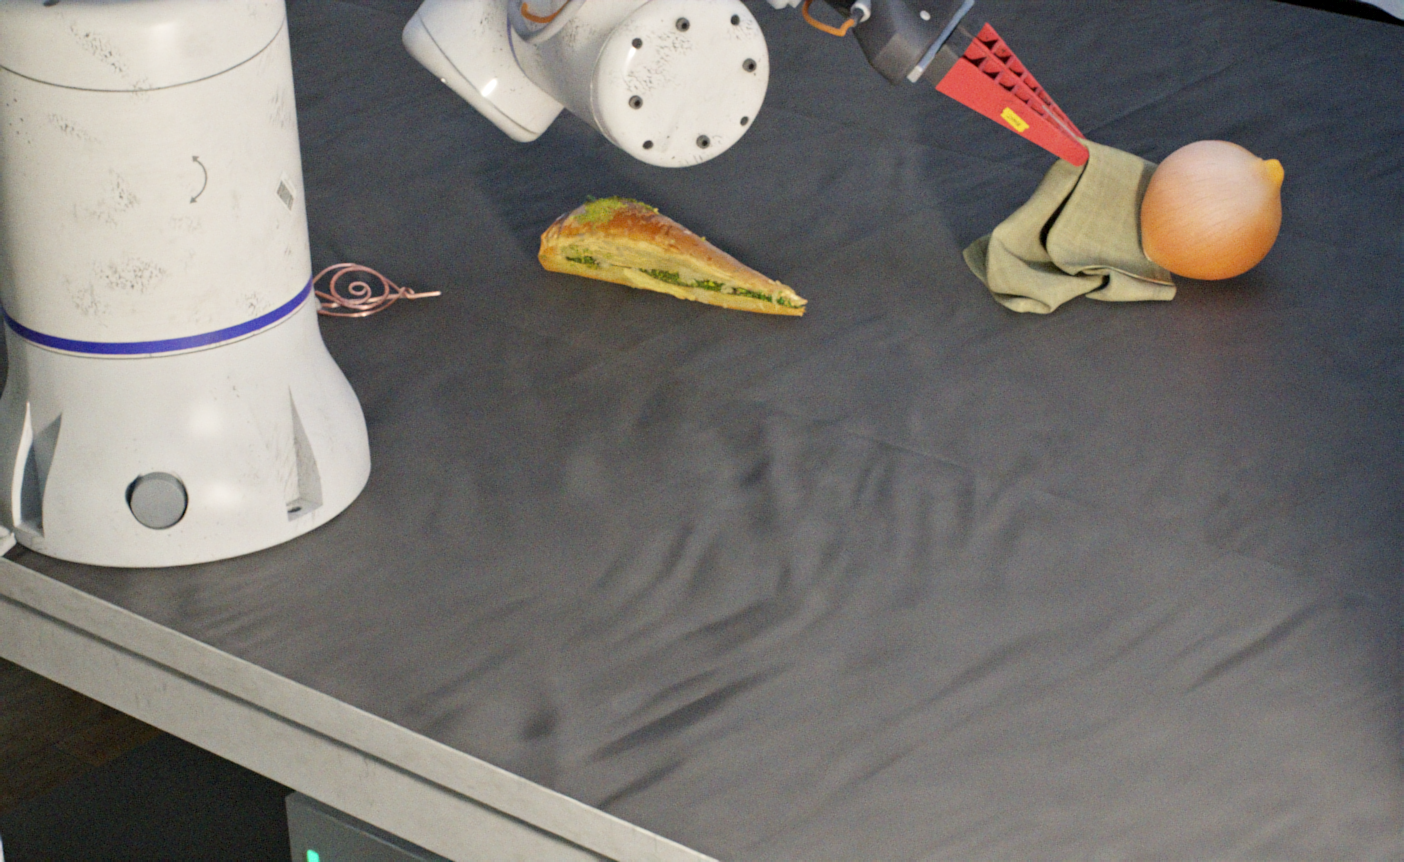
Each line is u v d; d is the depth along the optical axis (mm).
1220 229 2040
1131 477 1850
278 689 1703
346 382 1892
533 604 1752
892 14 2033
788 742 1615
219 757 2947
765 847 1533
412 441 1935
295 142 1814
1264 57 2444
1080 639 1691
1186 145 2295
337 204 2272
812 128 2358
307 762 1725
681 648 1703
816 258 2148
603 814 1568
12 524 1837
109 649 1809
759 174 2284
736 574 1771
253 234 1785
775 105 2404
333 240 2215
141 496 1790
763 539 1805
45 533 1818
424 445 1929
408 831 1688
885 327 2047
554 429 1940
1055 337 2021
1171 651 1676
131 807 2879
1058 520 1808
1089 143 2078
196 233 1764
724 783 1585
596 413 1957
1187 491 1832
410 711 1659
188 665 1747
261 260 1794
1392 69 2409
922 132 2341
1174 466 1859
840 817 1553
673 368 2008
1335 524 1789
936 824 1544
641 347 2037
